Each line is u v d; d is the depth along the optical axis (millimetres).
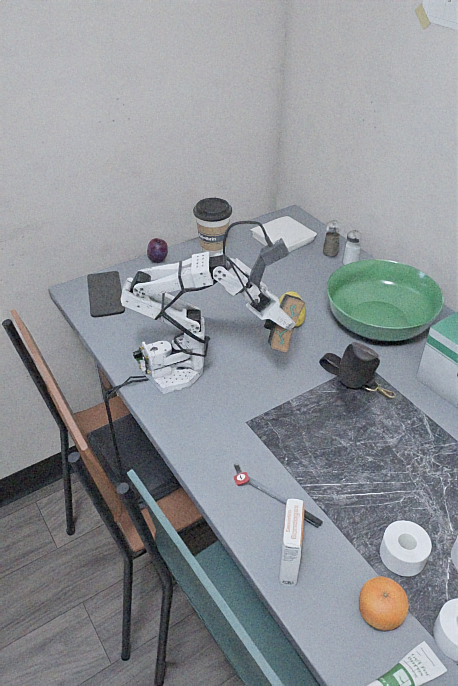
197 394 1090
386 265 1283
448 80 1086
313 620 785
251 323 1241
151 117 1345
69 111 1236
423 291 1249
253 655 707
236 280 965
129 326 1235
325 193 1502
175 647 1469
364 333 1148
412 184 1248
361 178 1372
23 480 1768
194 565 791
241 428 1030
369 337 1152
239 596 1116
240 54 1379
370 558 849
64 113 1233
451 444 1001
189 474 958
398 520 894
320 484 942
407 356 1165
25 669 1432
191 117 1401
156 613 1531
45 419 1684
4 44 1102
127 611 1310
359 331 1151
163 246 1376
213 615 930
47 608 1541
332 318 1253
